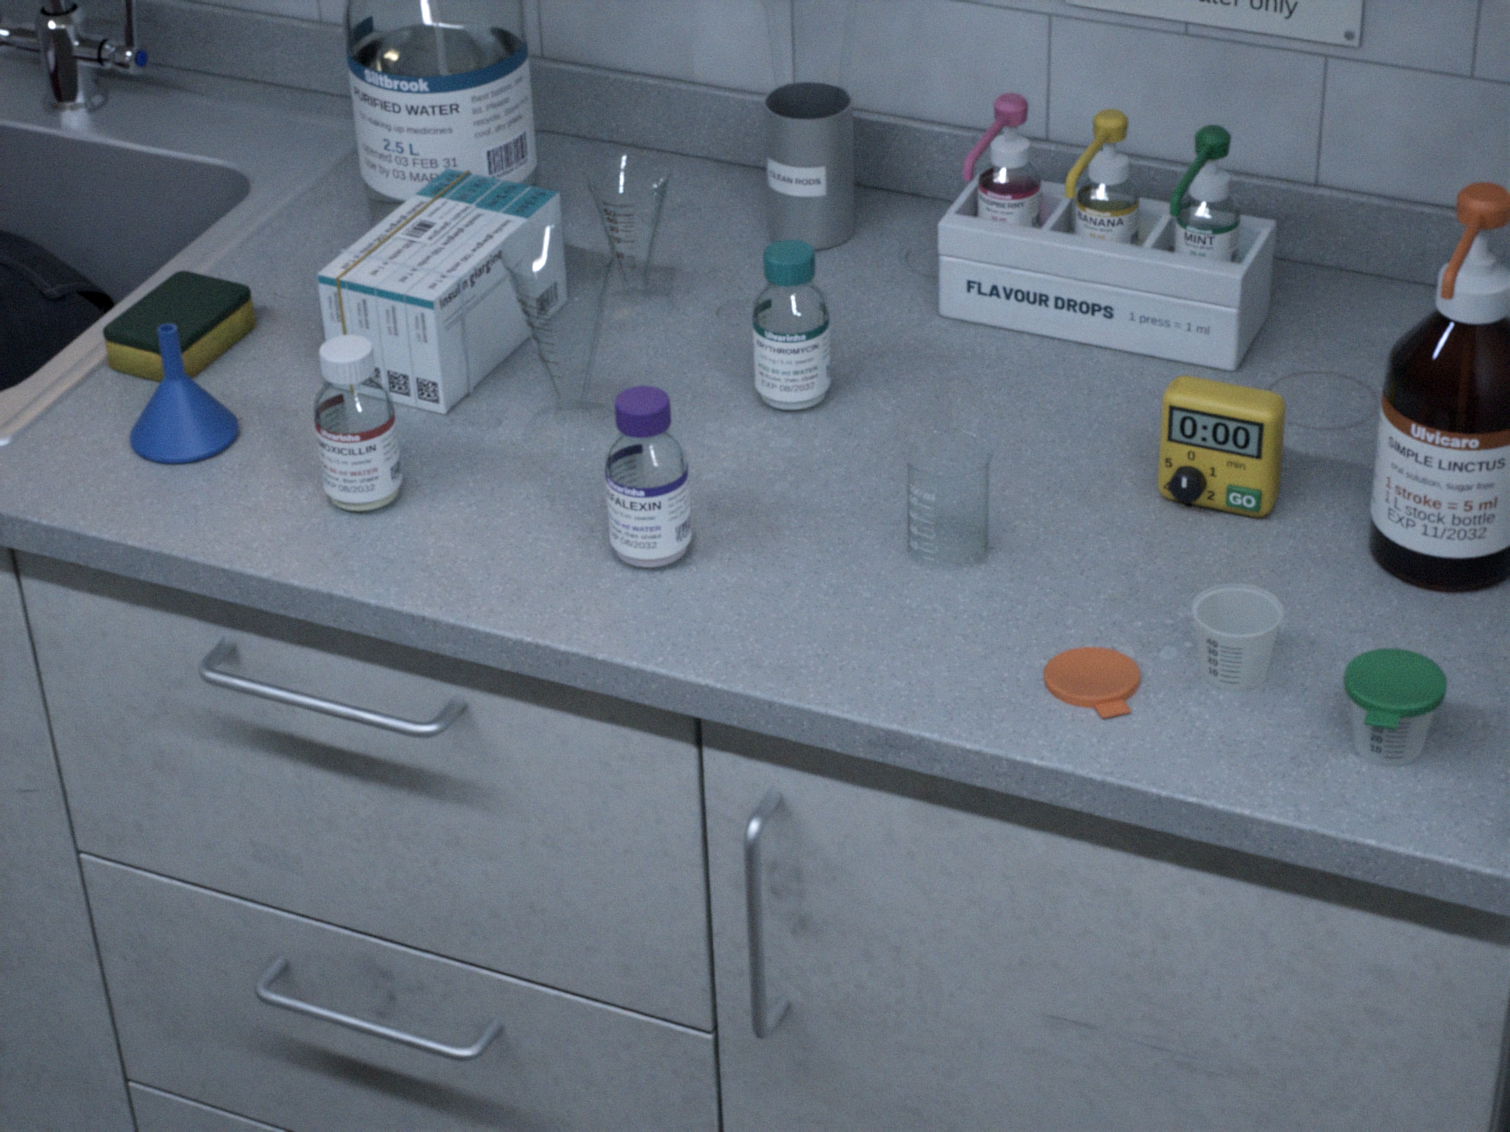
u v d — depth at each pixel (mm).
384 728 1839
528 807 1885
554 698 1822
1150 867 1697
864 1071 1889
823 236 2152
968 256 2034
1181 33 2067
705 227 2193
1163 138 2117
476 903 1956
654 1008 1940
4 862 2147
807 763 1764
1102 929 1739
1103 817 1665
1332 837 1605
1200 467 1844
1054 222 2026
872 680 1730
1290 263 2120
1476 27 1975
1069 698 1703
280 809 1987
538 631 1781
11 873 2151
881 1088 1891
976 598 1794
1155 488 1886
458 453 1948
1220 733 1678
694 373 2022
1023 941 1770
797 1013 1886
